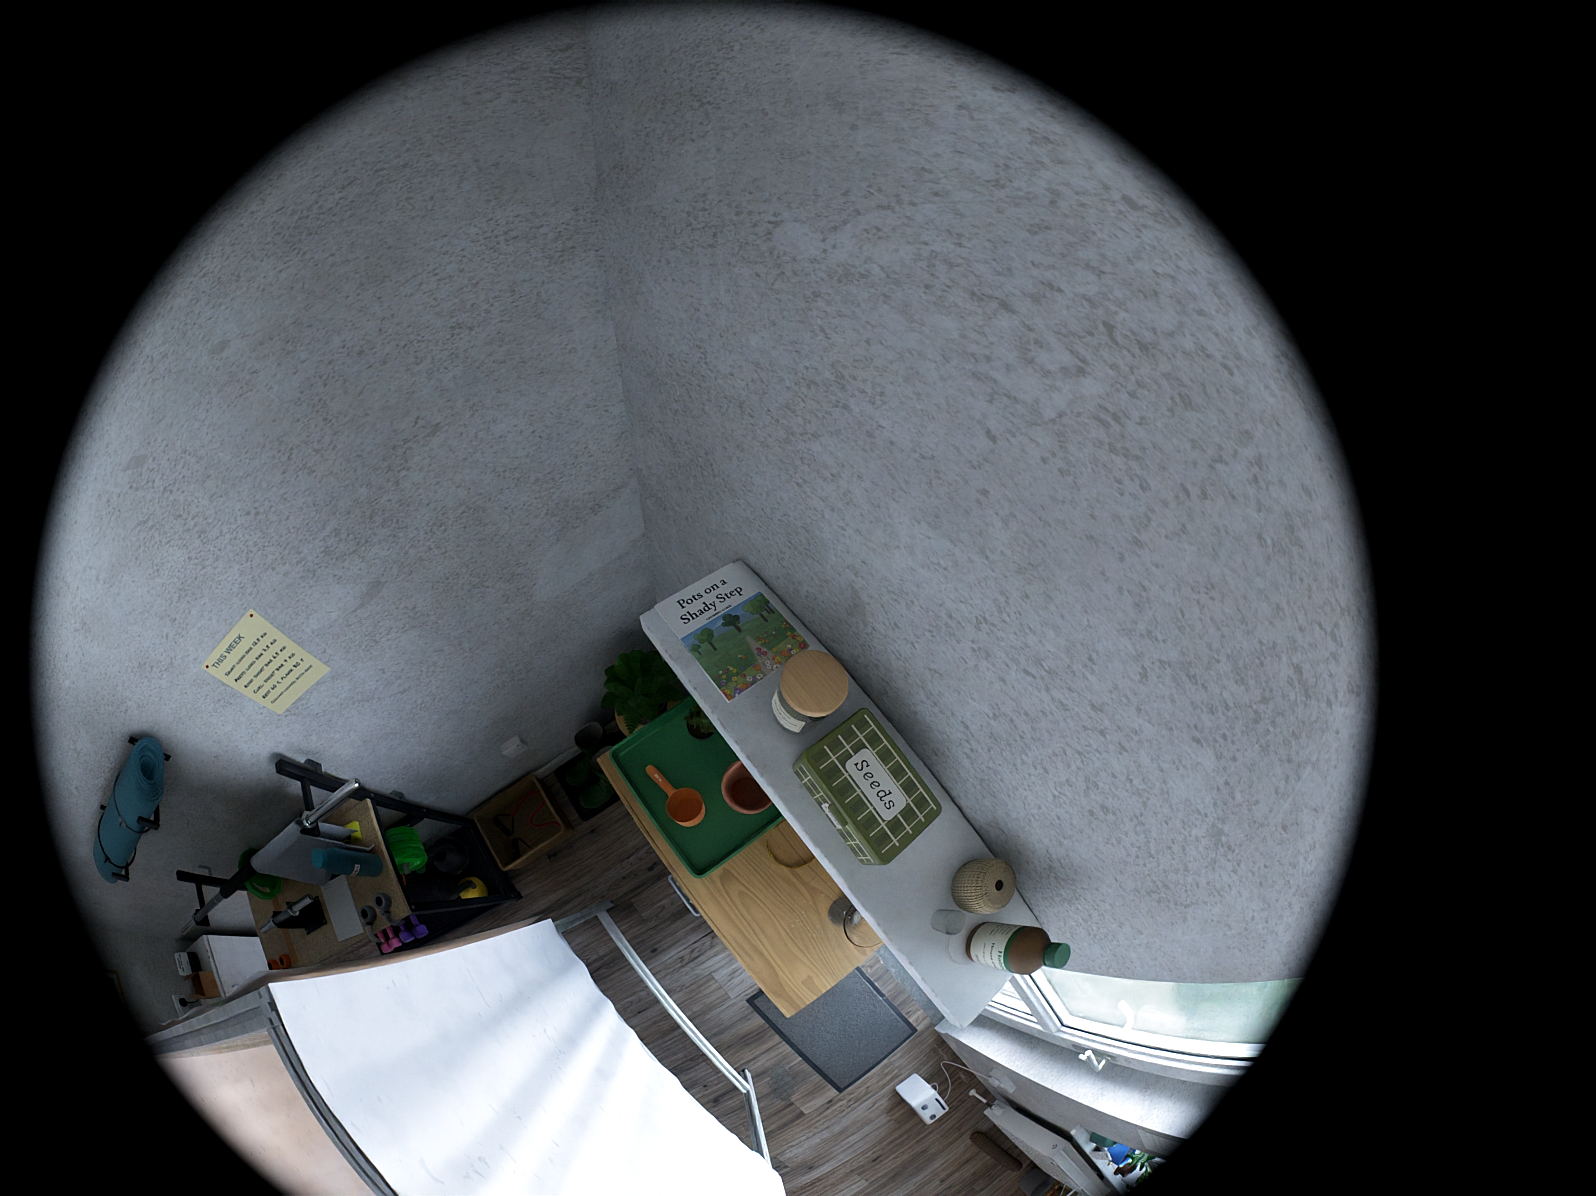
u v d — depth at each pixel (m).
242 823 0.646
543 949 0.740
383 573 0.622
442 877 1.469
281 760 0.632
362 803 0.931
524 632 1.036
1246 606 0.087
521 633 1.031
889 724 0.540
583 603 1.104
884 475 0.333
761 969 0.796
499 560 0.806
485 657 1.004
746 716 0.548
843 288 0.227
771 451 0.449
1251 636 0.087
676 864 0.917
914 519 0.333
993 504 0.251
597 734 1.670
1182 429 0.088
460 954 0.468
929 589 0.364
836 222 0.178
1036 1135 0.452
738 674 0.566
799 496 0.458
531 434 0.626
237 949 0.715
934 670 0.416
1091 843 0.278
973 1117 0.876
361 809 0.922
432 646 0.847
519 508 0.739
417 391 0.426
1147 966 0.196
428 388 0.435
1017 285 0.123
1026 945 0.290
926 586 0.366
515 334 0.454
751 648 0.584
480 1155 0.166
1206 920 0.122
